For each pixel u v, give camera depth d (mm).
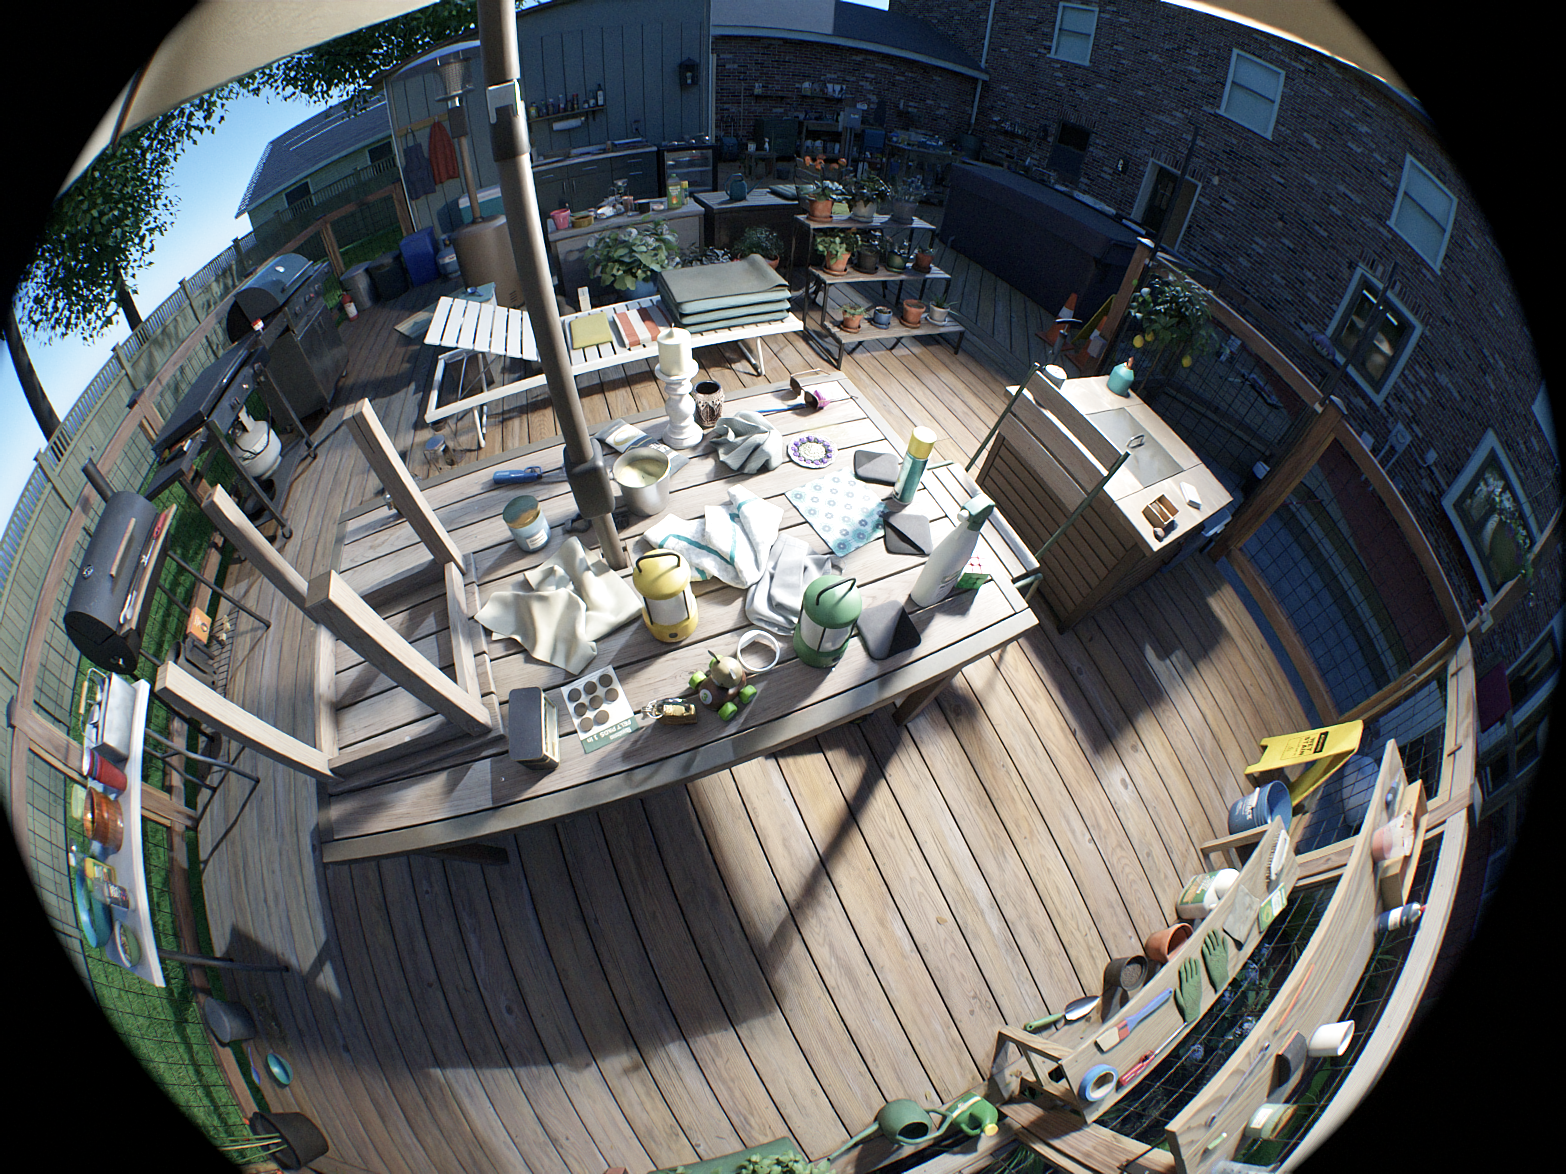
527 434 2259
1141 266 1837
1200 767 1377
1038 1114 603
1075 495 1233
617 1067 846
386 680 743
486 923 1061
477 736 709
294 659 1460
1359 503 2778
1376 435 2750
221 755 1126
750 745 756
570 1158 594
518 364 2648
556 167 3290
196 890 896
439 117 2604
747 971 1067
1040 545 1719
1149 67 3196
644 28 2684
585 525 984
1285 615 1616
